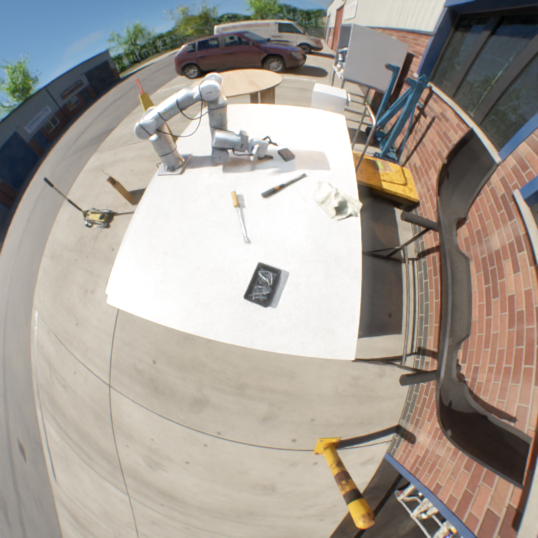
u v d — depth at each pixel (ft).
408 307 3.744
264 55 9.046
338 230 2.841
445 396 1.767
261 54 8.982
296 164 3.315
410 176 5.356
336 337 2.333
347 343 2.299
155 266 2.701
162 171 3.316
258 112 4.045
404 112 3.792
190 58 8.964
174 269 2.680
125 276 2.653
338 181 3.175
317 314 2.443
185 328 2.399
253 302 2.408
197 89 1.749
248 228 2.871
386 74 4.375
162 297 2.541
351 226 2.863
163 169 3.335
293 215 2.934
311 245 2.764
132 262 2.732
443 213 3.067
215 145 2.687
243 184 3.163
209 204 3.041
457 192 2.801
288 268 2.657
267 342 2.339
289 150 3.338
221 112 2.357
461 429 0.889
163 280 2.626
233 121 3.912
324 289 2.550
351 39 3.196
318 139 3.602
